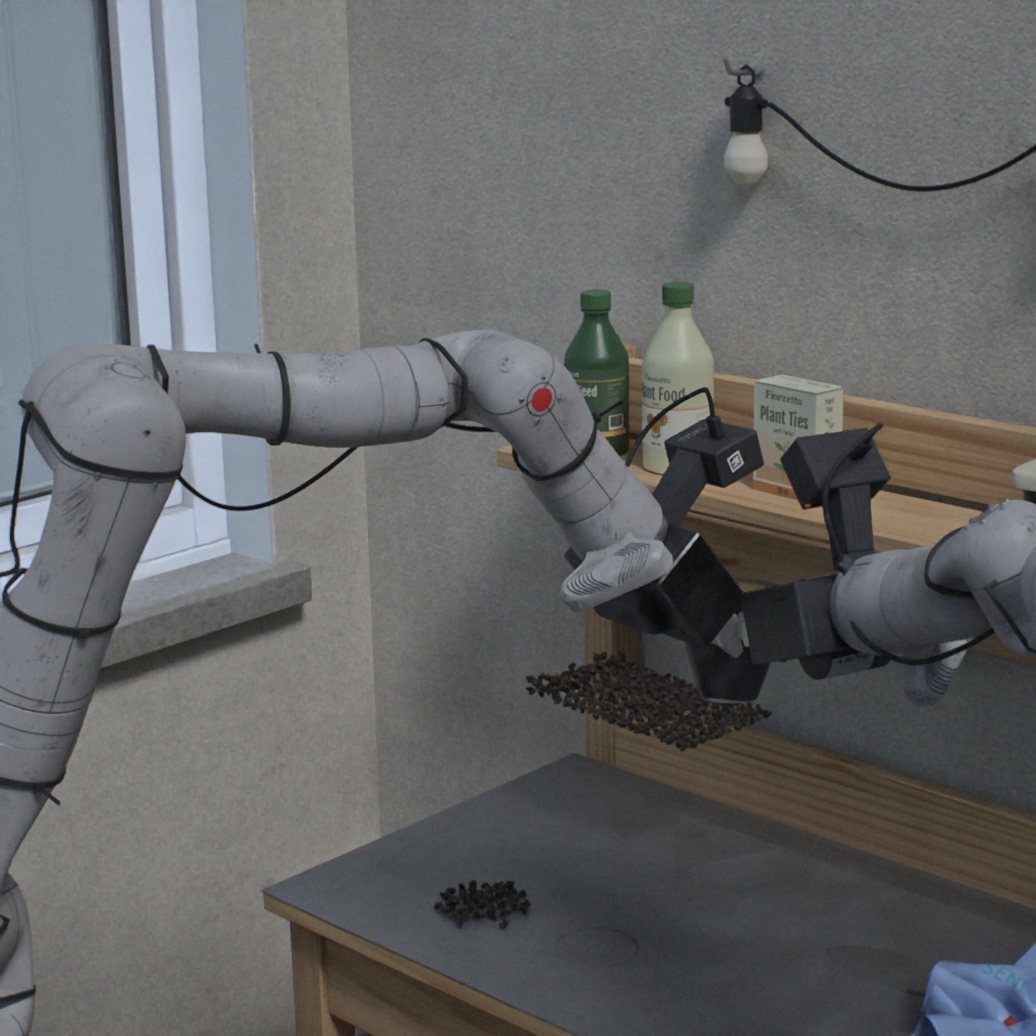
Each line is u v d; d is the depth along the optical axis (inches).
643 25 89.23
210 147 100.76
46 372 56.68
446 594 105.54
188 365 58.82
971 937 80.59
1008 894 83.45
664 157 90.02
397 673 109.46
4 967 63.93
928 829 85.47
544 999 76.87
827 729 90.75
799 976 78.05
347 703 109.79
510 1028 78.69
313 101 100.92
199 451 104.00
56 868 98.10
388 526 107.42
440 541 104.99
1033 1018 70.41
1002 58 78.07
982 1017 72.38
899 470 83.40
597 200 93.12
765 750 90.52
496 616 103.40
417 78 99.06
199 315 102.48
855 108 82.94
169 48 98.39
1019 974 73.22
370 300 104.65
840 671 63.86
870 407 83.69
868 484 63.34
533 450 62.65
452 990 78.77
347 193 103.52
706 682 69.68
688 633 66.65
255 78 98.18
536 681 88.82
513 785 95.17
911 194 82.05
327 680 108.47
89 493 55.47
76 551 56.23
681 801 93.13
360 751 111.11
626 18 89.77
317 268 103.00
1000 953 79.34
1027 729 83.77
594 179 92.97
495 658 104.11
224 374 59.09
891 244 83.18
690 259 90.27
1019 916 82.12
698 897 84.31
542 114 94.22
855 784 87.55
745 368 89.52
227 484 105.57
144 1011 103.55
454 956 80.11
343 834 111.31
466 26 96.20
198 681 102.28
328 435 59.79
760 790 91.21
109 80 98.16
